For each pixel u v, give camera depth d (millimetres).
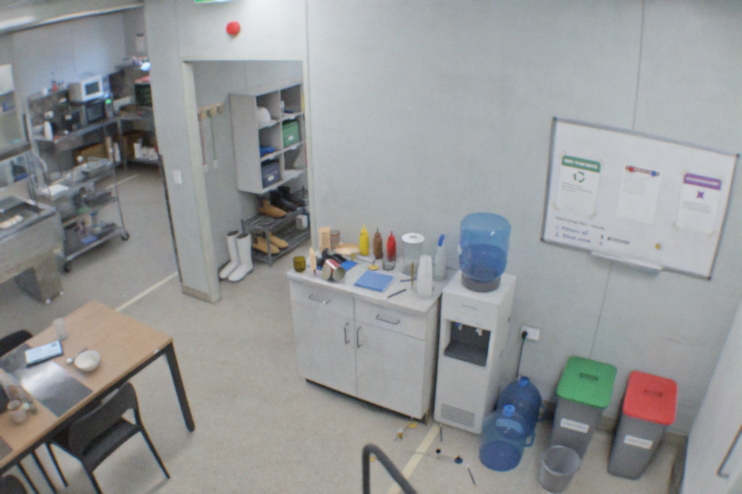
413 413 3301
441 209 3221
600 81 2472
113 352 2841
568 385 2840
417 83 2967
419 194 3253
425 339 3022
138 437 3219
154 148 7789
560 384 2870
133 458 3050
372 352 3255
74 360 2756
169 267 5289
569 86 2563
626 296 2847
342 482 2965
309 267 3371
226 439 3255
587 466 2965
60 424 2348
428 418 3434
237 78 4730
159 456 2857
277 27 3245
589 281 2930
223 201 4957
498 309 2841
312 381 3748
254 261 5386
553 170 2777
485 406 3168
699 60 2168
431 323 3048
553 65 2559
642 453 2698
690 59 2190
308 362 3579
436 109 2978
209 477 2964
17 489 1969
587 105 2556
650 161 2490
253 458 3120
